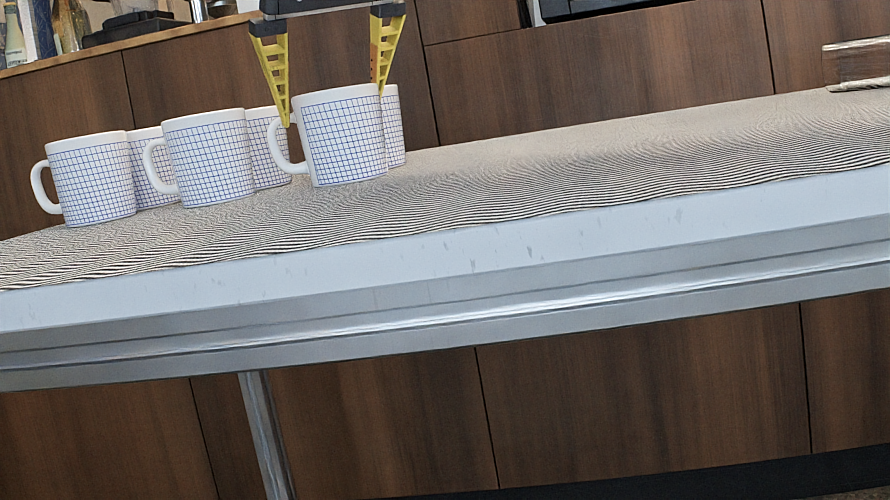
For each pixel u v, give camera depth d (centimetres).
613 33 135.1
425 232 36.5
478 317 37.9
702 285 36.7
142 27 164.3
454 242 36.3
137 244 52.0
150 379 40.3
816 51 130.5
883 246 35.6
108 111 150.7
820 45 130.2
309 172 76.6
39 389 41.4
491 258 36.2
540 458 147.1
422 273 36.7
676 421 142.4
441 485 150.7
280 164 76.8
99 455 161.7
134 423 159.2
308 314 38.7
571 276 36.8
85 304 39.1
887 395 136.0
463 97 140.3
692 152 51.9
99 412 160.2
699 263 36.0
